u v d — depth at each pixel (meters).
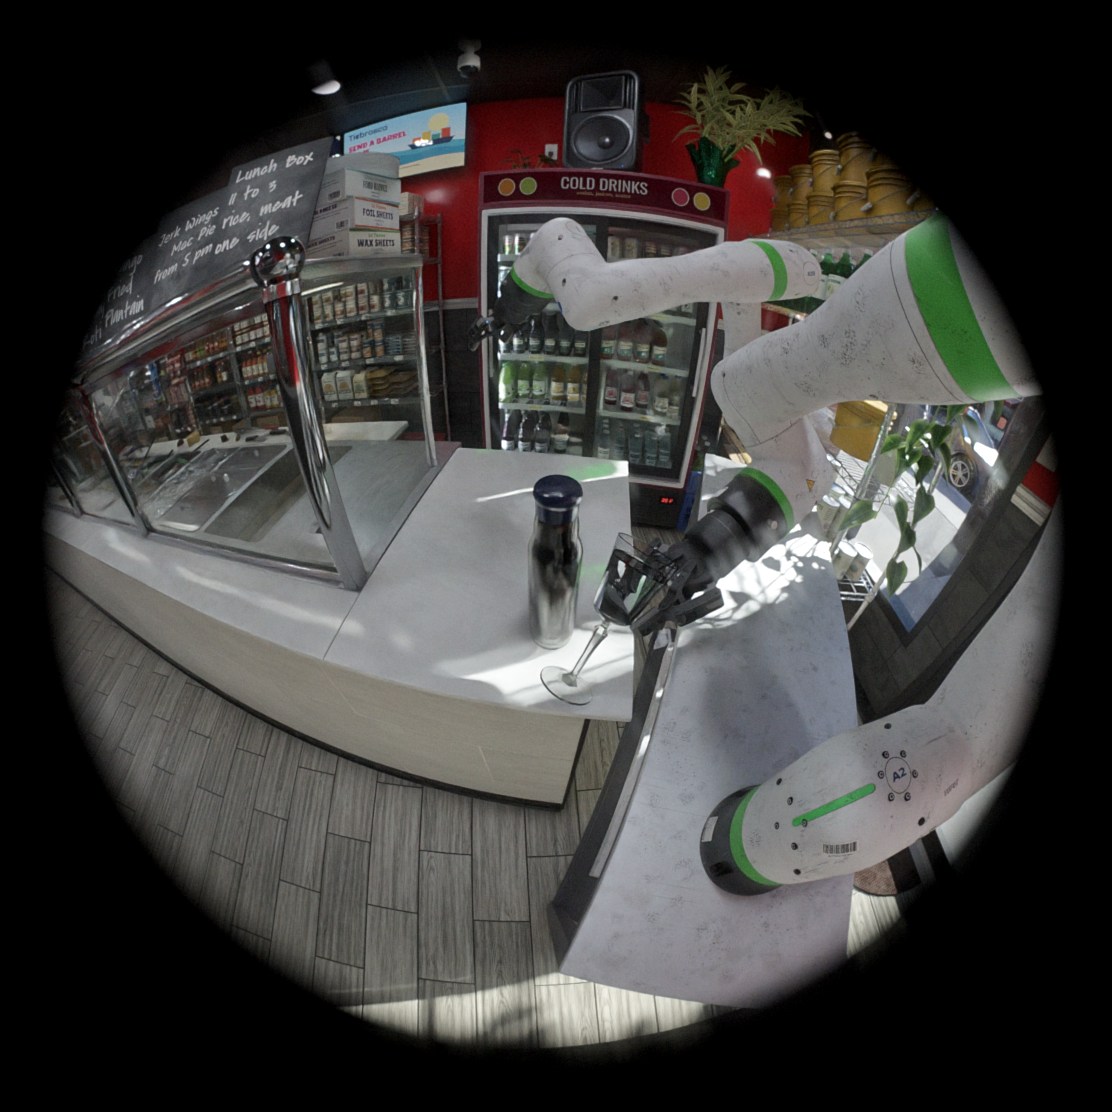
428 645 0.575
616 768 1.107
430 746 0.825
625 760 1.129
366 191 0.452
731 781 0.391
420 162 1.366
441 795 1.122
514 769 0.840
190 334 0.349
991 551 0.672
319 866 0.803
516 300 0.601
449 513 0.843
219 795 0.882
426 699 0.633
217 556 0.695
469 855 0.954
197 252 0.370
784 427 0.394
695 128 1.127
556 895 0.771
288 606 0.607
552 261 0.485
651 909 0.269
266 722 1.207
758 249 0.446
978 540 0.732
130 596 0.842
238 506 0.917
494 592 0.669
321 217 0.438
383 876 0.837
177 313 0.310
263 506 1.040
